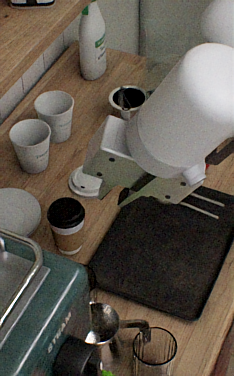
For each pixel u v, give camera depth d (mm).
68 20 1085
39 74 1525
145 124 563
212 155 596
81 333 625
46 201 1257
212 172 1305
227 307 1085
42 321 544
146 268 1140
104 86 1502
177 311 1077
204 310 1082
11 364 514
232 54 512
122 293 1102
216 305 1088
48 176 1303
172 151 555
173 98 512
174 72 512
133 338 1008
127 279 1124
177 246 1172
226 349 1250
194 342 1039
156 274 1130
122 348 995
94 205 1248
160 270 1136
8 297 556
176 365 1011
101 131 633
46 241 1189
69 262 587
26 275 534
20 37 1020
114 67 1553
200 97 491
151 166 589
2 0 1103
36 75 1512
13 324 537
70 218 1084
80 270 583
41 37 1019
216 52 507
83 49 1455
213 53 505
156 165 584
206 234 1190
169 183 649
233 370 1981
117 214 1232
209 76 495
